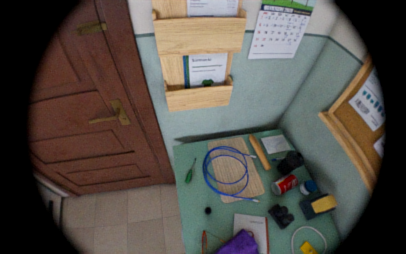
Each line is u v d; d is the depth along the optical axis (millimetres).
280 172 790
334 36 541
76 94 545
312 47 603
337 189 628
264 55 589
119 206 1299
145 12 400
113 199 1330
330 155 657
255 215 659
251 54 575
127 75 524
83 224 1168
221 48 475
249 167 797
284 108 910
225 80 645
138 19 410
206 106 666
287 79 725
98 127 721
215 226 627
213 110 789
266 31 512
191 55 519
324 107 661
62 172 967
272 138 913
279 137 920
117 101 612
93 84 544
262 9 451
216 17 440
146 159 1032
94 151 850
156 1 379
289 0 437
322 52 618
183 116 776
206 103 651
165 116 749
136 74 529
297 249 572
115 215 1249
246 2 432
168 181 1390
